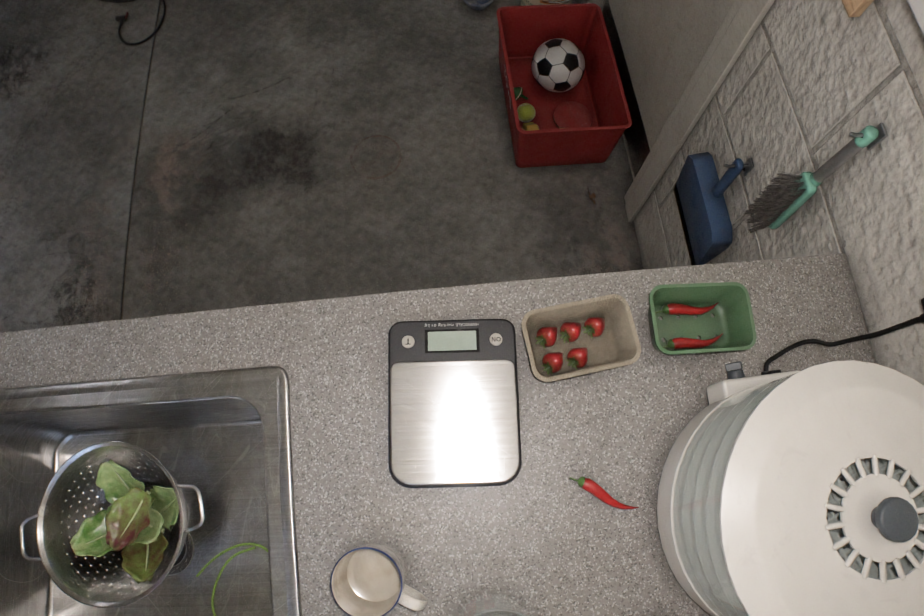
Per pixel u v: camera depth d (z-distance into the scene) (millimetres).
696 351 711
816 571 473
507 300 791
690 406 750
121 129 1931
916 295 679
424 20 2049
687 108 1278
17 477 806
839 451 502
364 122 1921
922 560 472
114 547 788
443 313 787
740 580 484
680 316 781
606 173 1864
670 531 633
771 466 502
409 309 788
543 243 1795
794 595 469
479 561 698
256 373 760
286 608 678
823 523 483
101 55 2031
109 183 1869
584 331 765
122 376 763
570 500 718
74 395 752
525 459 733
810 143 867
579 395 755
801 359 766
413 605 618
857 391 521
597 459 732
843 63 760
